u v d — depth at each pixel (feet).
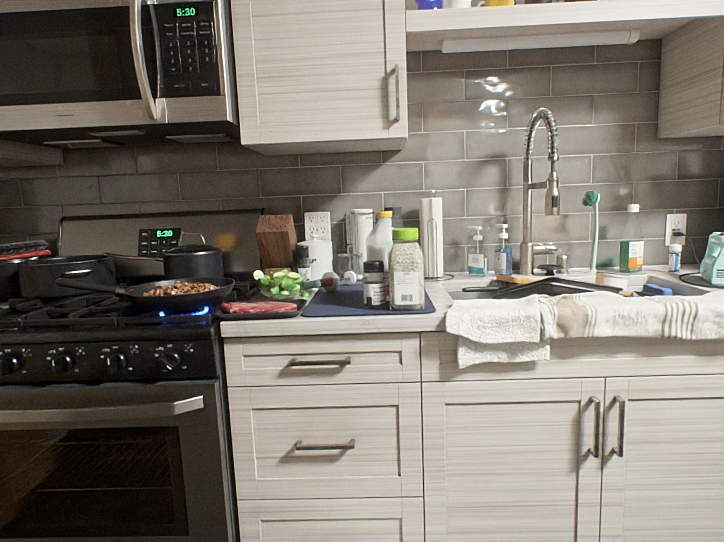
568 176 5.666
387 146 5.278
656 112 5.531
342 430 4.042
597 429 3.843
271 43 4.534
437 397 3.953
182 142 5.416
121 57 4.290
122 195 5.857
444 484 4.065
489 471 4.057
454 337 3.874
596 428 3.842
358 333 3.924
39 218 5.930
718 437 3.952
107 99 4.348
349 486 4.095
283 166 5.748
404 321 3.805
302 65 4.555
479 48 5.173
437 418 3.980
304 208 5.814
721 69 4.507
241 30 4.506
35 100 4.368
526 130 5.293
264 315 3.868
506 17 4.451
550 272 5.440
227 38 4.398
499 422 3.990
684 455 3.984
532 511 4.099
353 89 4.574
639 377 3.878
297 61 4.551
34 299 4.732
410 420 3.990
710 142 5.561
